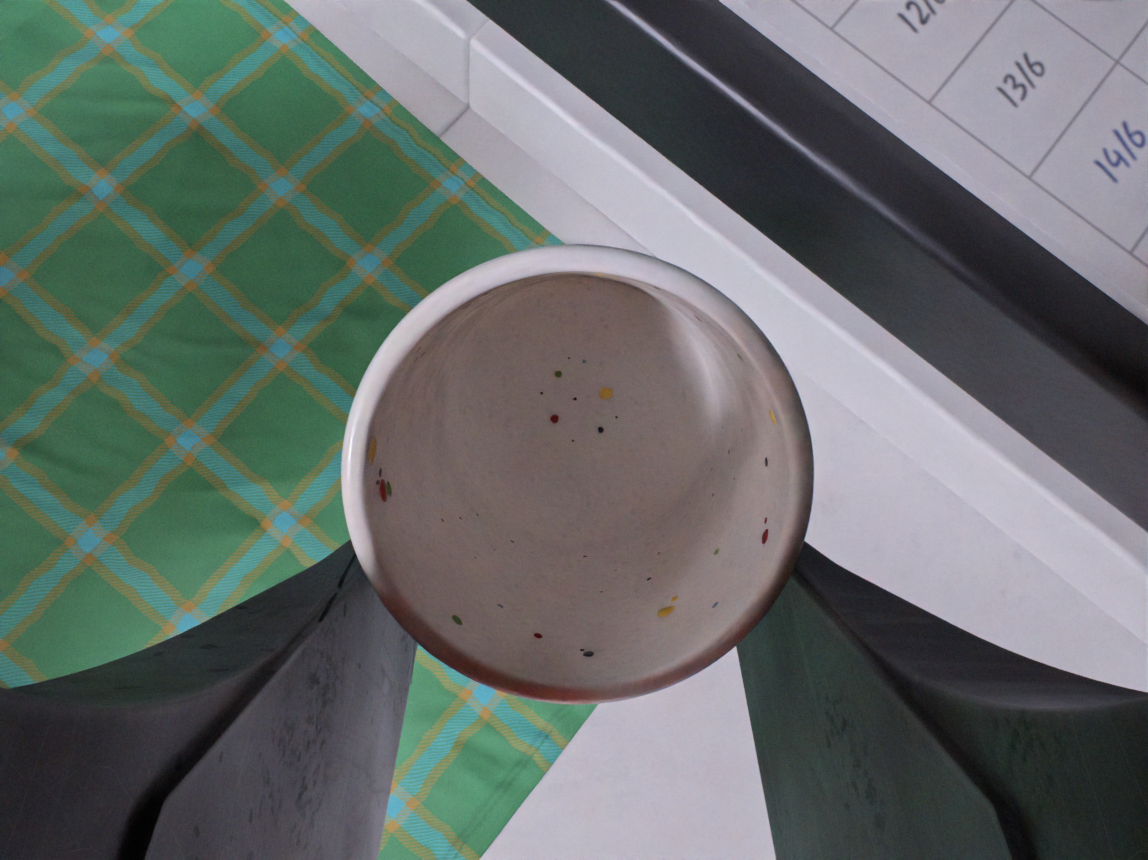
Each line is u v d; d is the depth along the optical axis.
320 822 0.098
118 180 0.405
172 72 0.420
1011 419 0.138
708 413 0.154
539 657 0.116
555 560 0.148
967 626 0.396
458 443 0.157
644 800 0.365
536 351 0.162
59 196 0.400
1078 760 0.053
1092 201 0.122
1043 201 0.121
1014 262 0.121
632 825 0.362
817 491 0.404
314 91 0.426
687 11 0.126
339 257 0.407
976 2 0.128
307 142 0.419
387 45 0.436
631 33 0.127
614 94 0.141
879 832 0.083
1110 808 0.050
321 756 0.097
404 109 0.428
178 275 0.397
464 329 0.140
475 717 0.364
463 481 0.154
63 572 0.362
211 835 0.070
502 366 0.161
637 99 0.138
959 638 0.088
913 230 0.121
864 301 0.140
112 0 0.426
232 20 0.430
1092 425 0.127
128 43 0.422
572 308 0.158
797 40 0.123
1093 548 0.368
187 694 0.068
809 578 0.106
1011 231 0.122
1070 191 0.122
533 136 0.411
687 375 0.158
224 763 0.072
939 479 0.408
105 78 0.416
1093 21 0.129
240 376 0.389
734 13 0.126
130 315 0.391
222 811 0.072
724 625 0.109
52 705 0.051
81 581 0.362
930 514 0.407
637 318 0.157
